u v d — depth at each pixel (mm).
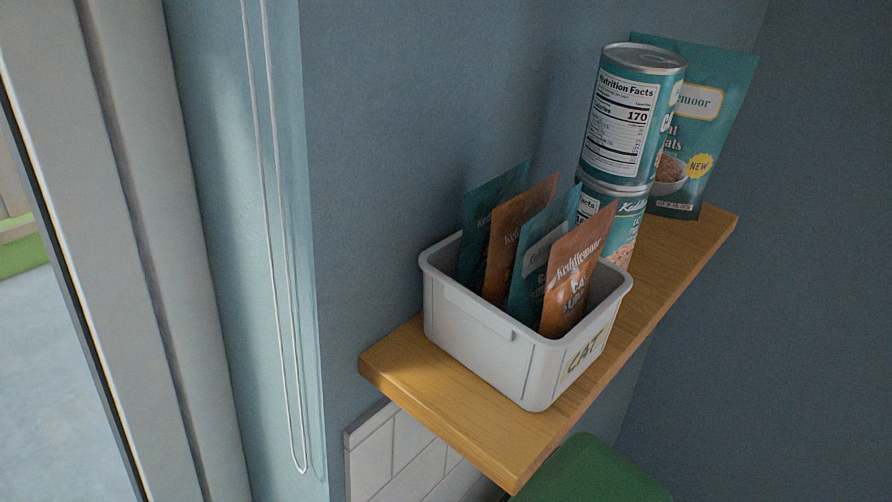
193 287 530
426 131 445
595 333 461
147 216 467
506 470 412
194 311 541
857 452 1317
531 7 489
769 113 1183
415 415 467
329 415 497
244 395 608
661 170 687
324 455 522
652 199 714
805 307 1276
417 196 470
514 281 433
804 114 1142
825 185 1163
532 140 585
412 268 507
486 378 471
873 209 1123
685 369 1543
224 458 656
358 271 449
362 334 487
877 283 1165
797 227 1227
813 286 1249
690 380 1545
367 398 535
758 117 1200
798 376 1343
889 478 1291
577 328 418
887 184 1094
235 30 364
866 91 1064
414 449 641
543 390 434
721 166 1287
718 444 1559
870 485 1325
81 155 421
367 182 416
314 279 414
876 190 1109
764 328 1356
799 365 1332
